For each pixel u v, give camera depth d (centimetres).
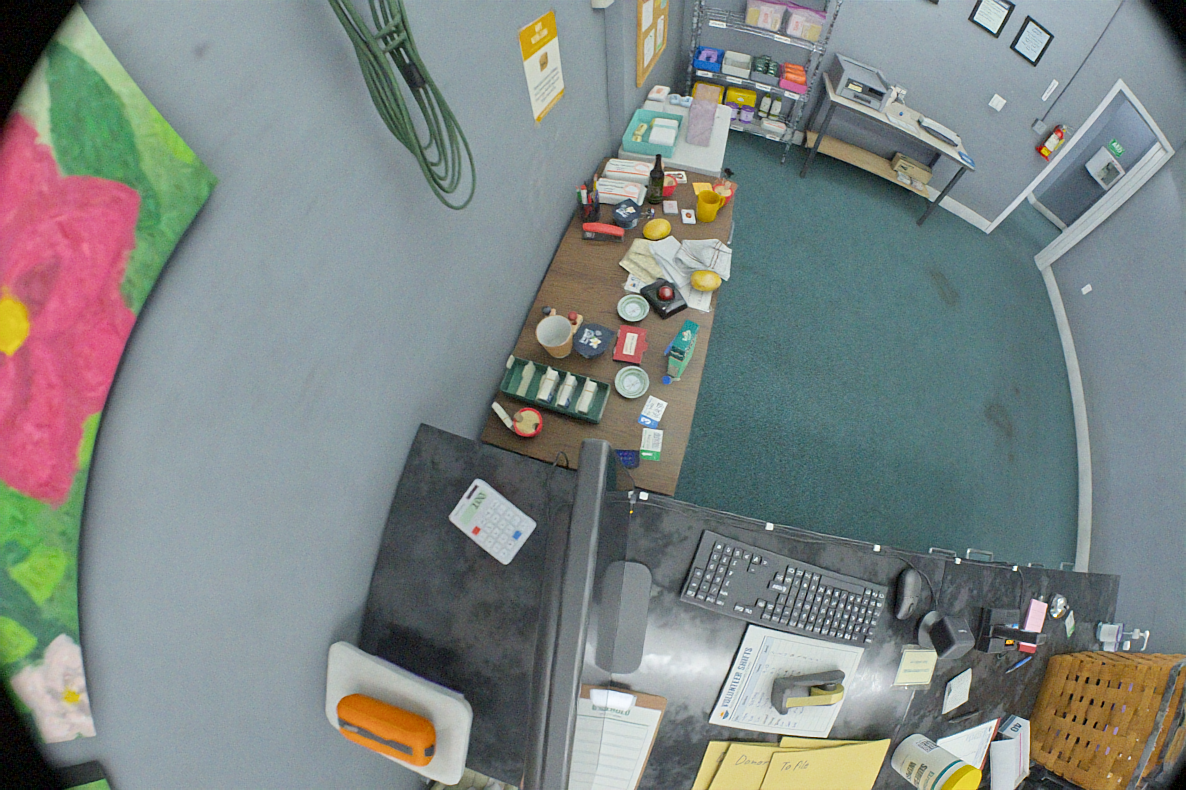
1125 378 115.4
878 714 50.7
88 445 10.8
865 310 198.1
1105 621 43.2
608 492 28.6
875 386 183.5
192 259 20.8
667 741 52.8
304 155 29.6
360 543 60.8
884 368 186.6
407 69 34.2
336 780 45.9
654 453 101.4
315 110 27.7
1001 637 46.3
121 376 15.2
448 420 87.8
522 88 68.4
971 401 178.7
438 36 38.6
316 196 34.3
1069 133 92.5
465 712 46.1
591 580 24.6
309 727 41.9
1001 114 126.9
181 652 19.9
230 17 10.3
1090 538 127.9
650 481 99.4
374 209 45.4
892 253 212.4
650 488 98.9
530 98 73.6
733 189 130.0
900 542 157.6
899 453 171.8
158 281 17.5
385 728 39.1
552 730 21.0
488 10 44.3
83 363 9.8
